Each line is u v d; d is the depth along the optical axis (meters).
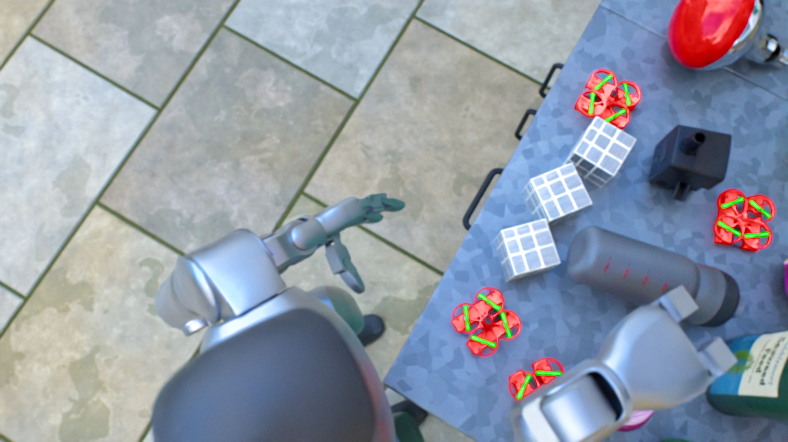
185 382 0.398
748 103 0.893
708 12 0.811
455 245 1.748
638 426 0.748
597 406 0.536
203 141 1.812
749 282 0.840
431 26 1.894
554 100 0.895
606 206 0.862
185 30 1.886
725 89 0.898
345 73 1.857
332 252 0.969
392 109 1.833
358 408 0.403
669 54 0.909
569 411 0.534
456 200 1.776
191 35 1.882
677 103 0.893
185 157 1.802
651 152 0.878
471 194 1.779
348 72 1.858
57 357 1.684
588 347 0.822
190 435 0.381
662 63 0.906
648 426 0.801
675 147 0.790
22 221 1.762
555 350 0.821
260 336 0.406
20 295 1.723
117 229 1.757
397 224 1.761
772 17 0.922
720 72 0.903
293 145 1.810
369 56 1.869
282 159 1.801
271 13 1.898
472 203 0.967
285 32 1.885
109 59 1.866
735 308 0.769
